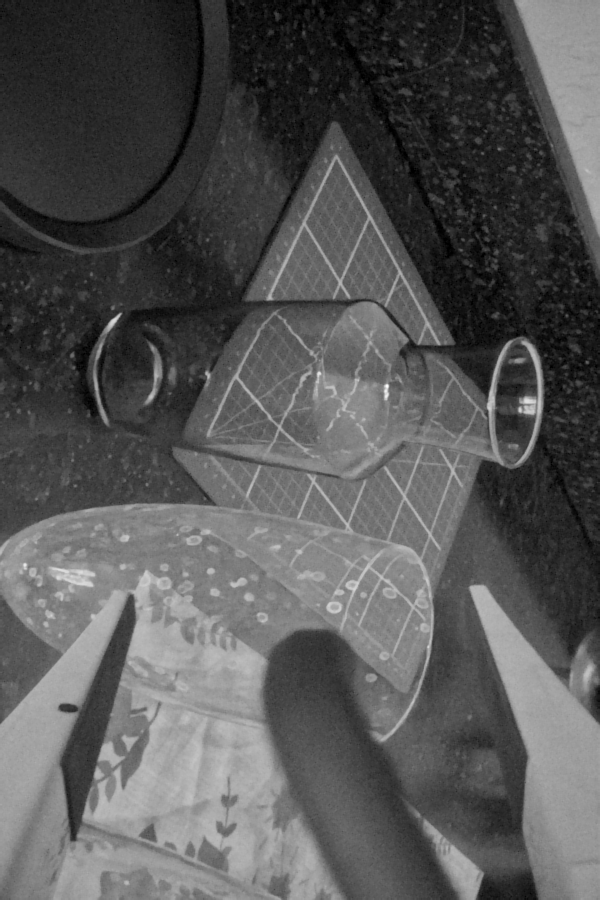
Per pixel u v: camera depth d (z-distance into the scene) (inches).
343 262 26.61
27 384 18.96
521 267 30.82
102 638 9.82
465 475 33.16
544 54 25.26
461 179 28.70
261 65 23.41
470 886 37.03
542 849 7.16
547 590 39.97
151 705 22.40
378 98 27.32
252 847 25.87
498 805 38.36
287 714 2.05
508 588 36.97
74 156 18.43
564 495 40.44
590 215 28.96
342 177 26.22
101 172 19.00
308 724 2.01
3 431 18.61
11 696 19.26
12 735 8.08
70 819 7.91
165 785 22.98
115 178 19.30
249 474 24.32
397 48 25.64
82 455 20.23
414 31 25.00
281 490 25.38
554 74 25.67
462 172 28.47
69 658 9.41
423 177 29.17
